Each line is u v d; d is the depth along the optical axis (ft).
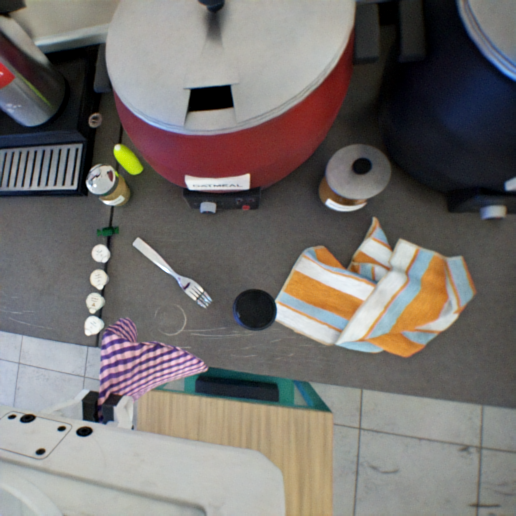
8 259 2.643
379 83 1.950
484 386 1.582
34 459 0.462
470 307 1.651
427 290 1.686
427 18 1.213
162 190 2.304
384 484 3.954
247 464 0.446
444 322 1.662
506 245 1.636
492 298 1.625
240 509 0.373
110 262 2.351
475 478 3.663
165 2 1.343
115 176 2.057
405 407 4.010
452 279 1.660
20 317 2.526
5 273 2.632
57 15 2.287
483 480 3.634
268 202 2.063
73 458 0.465
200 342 2.072
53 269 2.494
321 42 1.147
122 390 0.728
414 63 1.286
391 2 1.823
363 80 1.982
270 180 1.661
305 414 2.241
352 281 1.798
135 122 1.484
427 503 3.778
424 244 1.761
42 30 2.440
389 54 1.538
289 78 1.166
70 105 2.304
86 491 0.414
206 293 2.064
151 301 2.213
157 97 1.320
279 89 1.176
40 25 2.393
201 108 1.993
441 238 1.738
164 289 2.197
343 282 1.823
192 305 2.122
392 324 1.700
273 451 2.269
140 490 0.406
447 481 3.749
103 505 0.392
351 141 1.957
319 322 1.833
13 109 2.118
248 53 1.197
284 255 1.988
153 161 1.678
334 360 1.822
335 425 4.229
